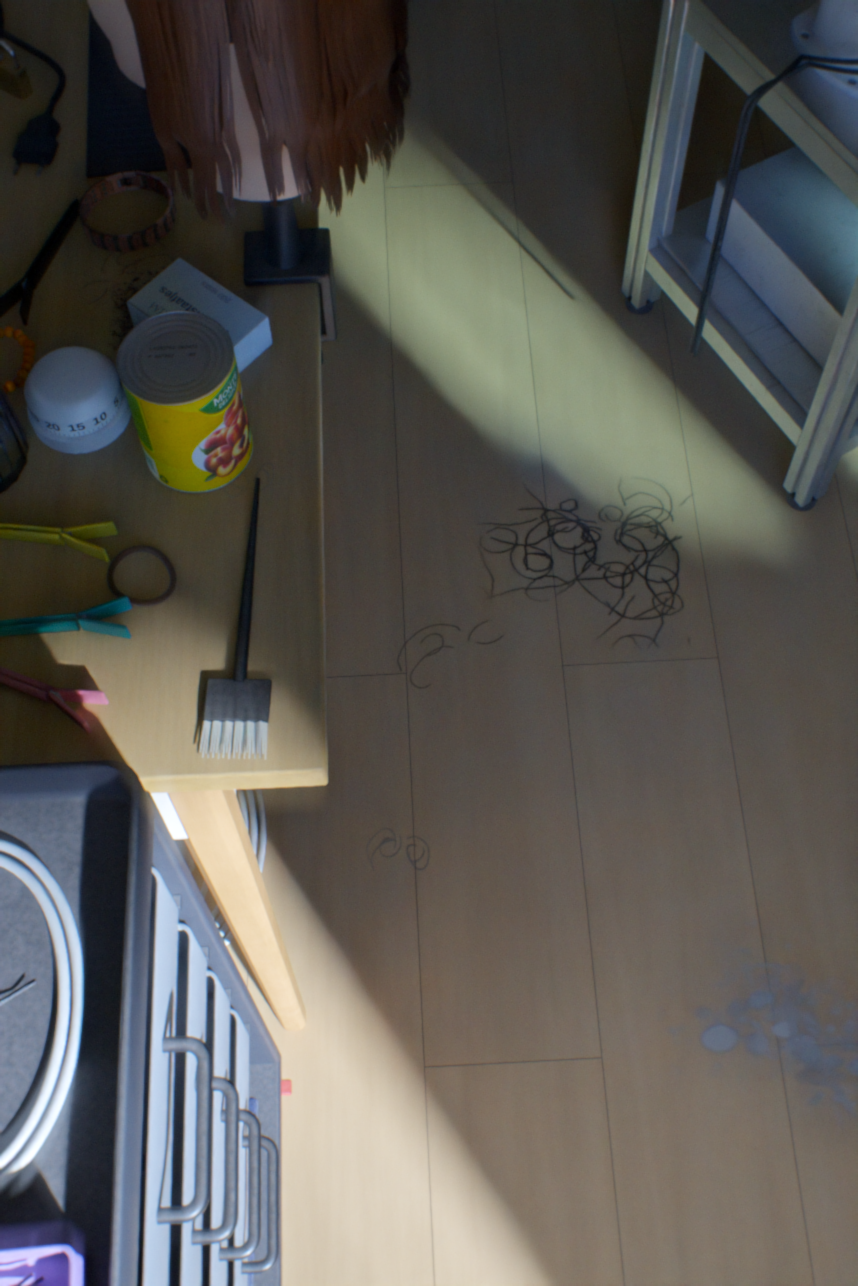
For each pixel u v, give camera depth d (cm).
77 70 120.6
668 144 175.9
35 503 100.6
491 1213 149.8
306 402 104.2
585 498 190.3
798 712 175.5
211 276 109.8
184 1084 104.6
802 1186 150.4
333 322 113.2
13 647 95.4
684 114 172.9
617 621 181.8
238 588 97.1
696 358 200.6
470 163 218.5
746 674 178.0
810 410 173.6
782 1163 151.5
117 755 91.7
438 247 210.8
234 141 88.8
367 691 177.9
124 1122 72.6
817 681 177.4
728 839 168.2
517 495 190.7
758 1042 157.3
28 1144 74.8
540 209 213.9
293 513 99.8
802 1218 149.0
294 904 165.6
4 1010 78.6
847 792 170.6
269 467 101.6
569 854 167.8
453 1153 152.7
